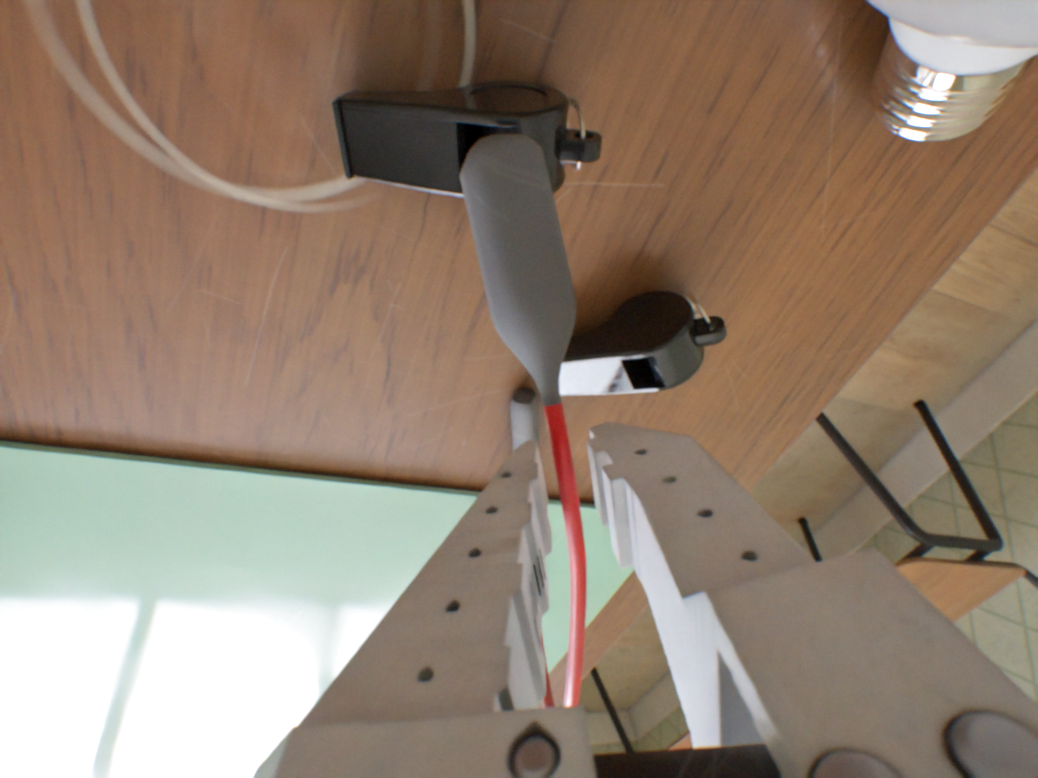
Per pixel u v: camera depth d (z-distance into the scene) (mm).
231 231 132
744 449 222
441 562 82
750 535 74
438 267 148
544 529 102
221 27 108
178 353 149
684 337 149
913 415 1518
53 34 104
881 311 189
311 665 254
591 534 231
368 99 112
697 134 139
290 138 122
